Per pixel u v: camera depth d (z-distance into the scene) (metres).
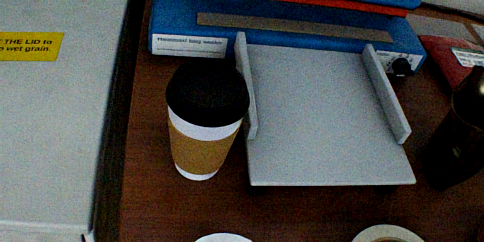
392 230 0.341
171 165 0.376
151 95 0.431
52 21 0.519
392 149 0.386
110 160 0.462
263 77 0.424
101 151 0.402
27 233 0.345
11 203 0.338
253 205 0.364
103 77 0.466
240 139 0.413
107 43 0.508
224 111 0.291
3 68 0.446
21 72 0.447
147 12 0.533
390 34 0.509
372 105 0.424
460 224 0.388
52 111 0.418
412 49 0.496
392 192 0.395
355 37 0.483
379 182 0.357
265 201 0.369
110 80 0.467
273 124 0.382
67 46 0.491
